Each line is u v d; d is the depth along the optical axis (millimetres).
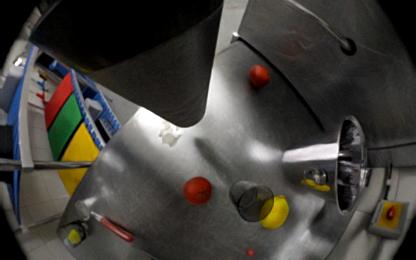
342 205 146
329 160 148
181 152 303
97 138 475
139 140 294
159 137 301
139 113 301
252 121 334
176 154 301
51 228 167
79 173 419
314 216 321
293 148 285
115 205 261
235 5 1645
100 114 889
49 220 165
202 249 272
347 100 218
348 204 138
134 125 297
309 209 322
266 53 355
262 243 291
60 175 389
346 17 72
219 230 286
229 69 349
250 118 335
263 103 346
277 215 240
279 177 323
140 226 262
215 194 298
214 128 319
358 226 141
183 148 304
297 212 316
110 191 265
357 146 171
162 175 290
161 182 287
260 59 370
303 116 361
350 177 180
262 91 352
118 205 263
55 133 412
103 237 235
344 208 132
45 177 297
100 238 231
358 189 142
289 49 277
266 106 346
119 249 237
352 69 152
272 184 318
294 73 329
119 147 285
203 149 310
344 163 210
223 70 346
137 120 300
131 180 278
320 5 102
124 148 286
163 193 284
